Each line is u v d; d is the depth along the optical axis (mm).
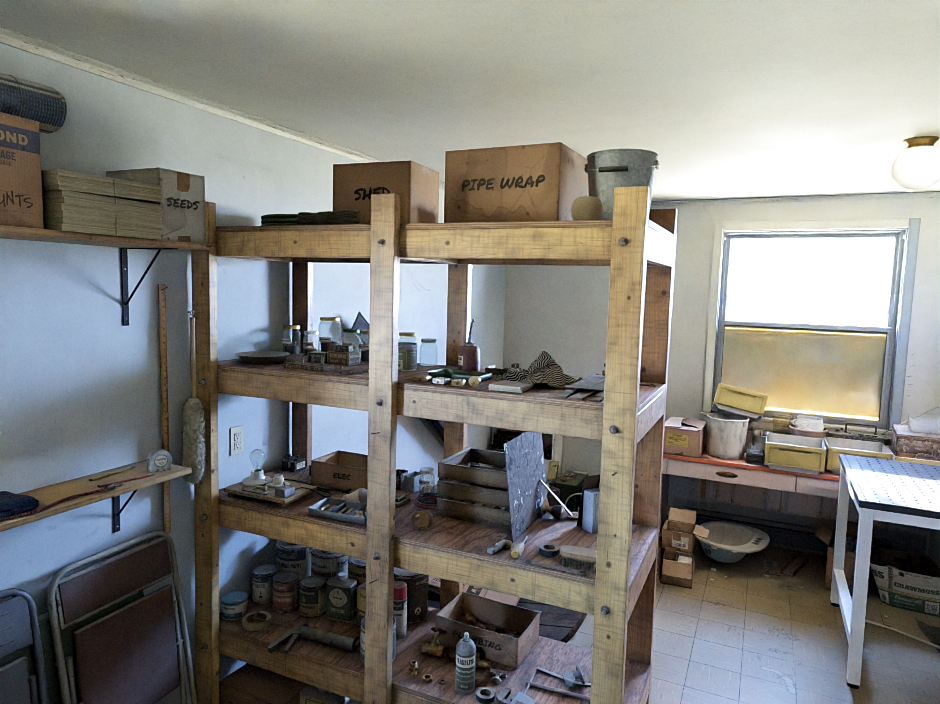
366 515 2349
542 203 2063
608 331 1786
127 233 1874
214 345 2434
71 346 2052
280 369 2374
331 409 3302
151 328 2309
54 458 2027
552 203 2048
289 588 2676
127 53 1965
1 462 1890
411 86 2193
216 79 2186
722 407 4380
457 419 2046
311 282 2921
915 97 2193
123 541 2267
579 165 2200
